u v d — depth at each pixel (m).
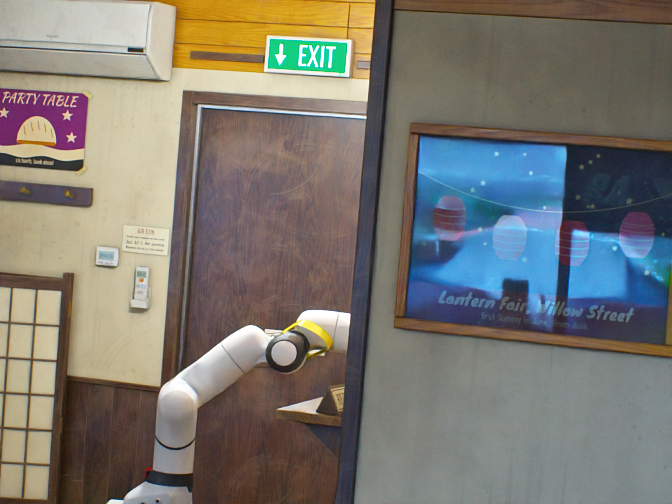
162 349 7.050
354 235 6.854
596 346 3.602
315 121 6.895
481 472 3.700
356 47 6.773
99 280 7.131
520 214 3.657
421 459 3.741
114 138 7.099
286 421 6.955
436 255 3.715
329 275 6.889
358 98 6.774
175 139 7.016
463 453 3.712
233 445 7.028
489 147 3.675
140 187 7.067
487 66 3.681
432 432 3.732
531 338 3.645
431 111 3.720
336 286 6.880
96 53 6.895
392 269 3.753
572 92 3.626
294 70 6.808
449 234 3.705
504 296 3.671
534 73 3.650
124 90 7.082
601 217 3.604
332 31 6.802
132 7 6.828
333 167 6.876
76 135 7.146
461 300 3.700
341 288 6.874
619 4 3.591
